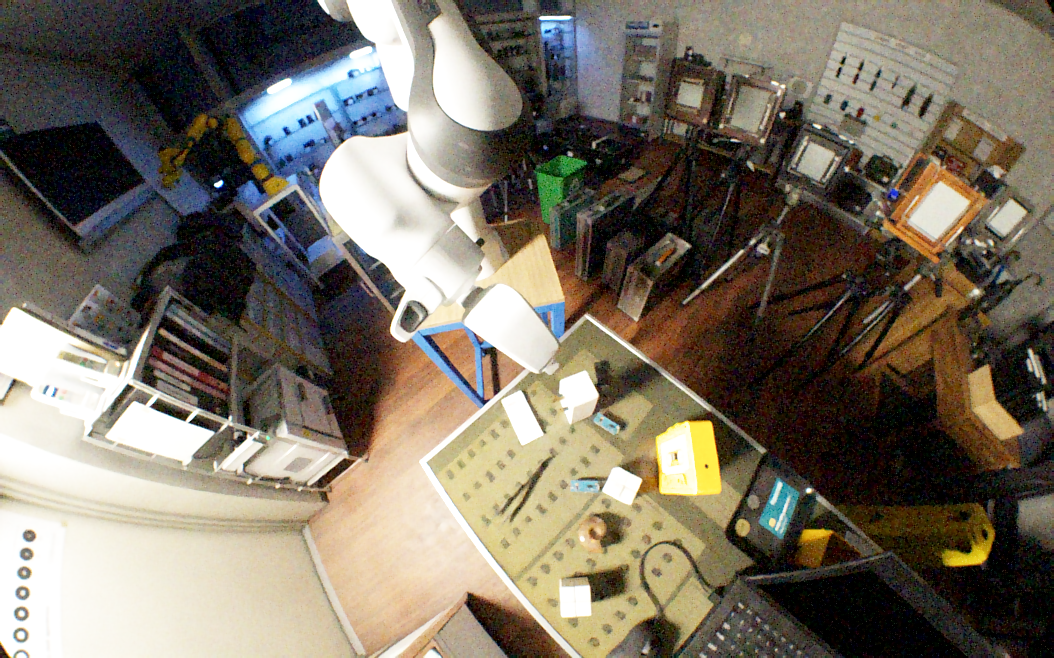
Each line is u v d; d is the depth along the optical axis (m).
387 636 0.727
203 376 0.582
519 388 0.474
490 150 0.162
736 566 0.248
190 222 1.042
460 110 0.140
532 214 2.390
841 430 0.927
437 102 0.137
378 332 1.788
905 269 0.822
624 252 1.437
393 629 0.749
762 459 0.320
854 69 1.126
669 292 1.660
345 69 2.015
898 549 0.229
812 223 1.923
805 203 2.132
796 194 0.798
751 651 0.161
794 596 0.160
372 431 1.354
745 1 1.464
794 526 0.247
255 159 1.307
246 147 1.217
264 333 1.093
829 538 0.199
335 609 0.784
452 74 0.135
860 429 0.889
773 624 0.174
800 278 1.562
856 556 0.161
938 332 0.486
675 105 0.972
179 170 1.039
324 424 1.080
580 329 0.532
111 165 0.493
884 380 0.740
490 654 0.596
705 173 2.604
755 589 0.207
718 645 0.180
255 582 0.585
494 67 0.147
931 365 0.887
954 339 0.394
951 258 0.389
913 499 0.559
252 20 1.651
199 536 0.515
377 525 1.047
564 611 0.236
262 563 0.678
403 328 0.237
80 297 0.333
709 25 1.913
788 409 1.080
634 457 0.376
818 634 0.130
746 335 1.384
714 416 0.388
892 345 0.841
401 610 0.805
